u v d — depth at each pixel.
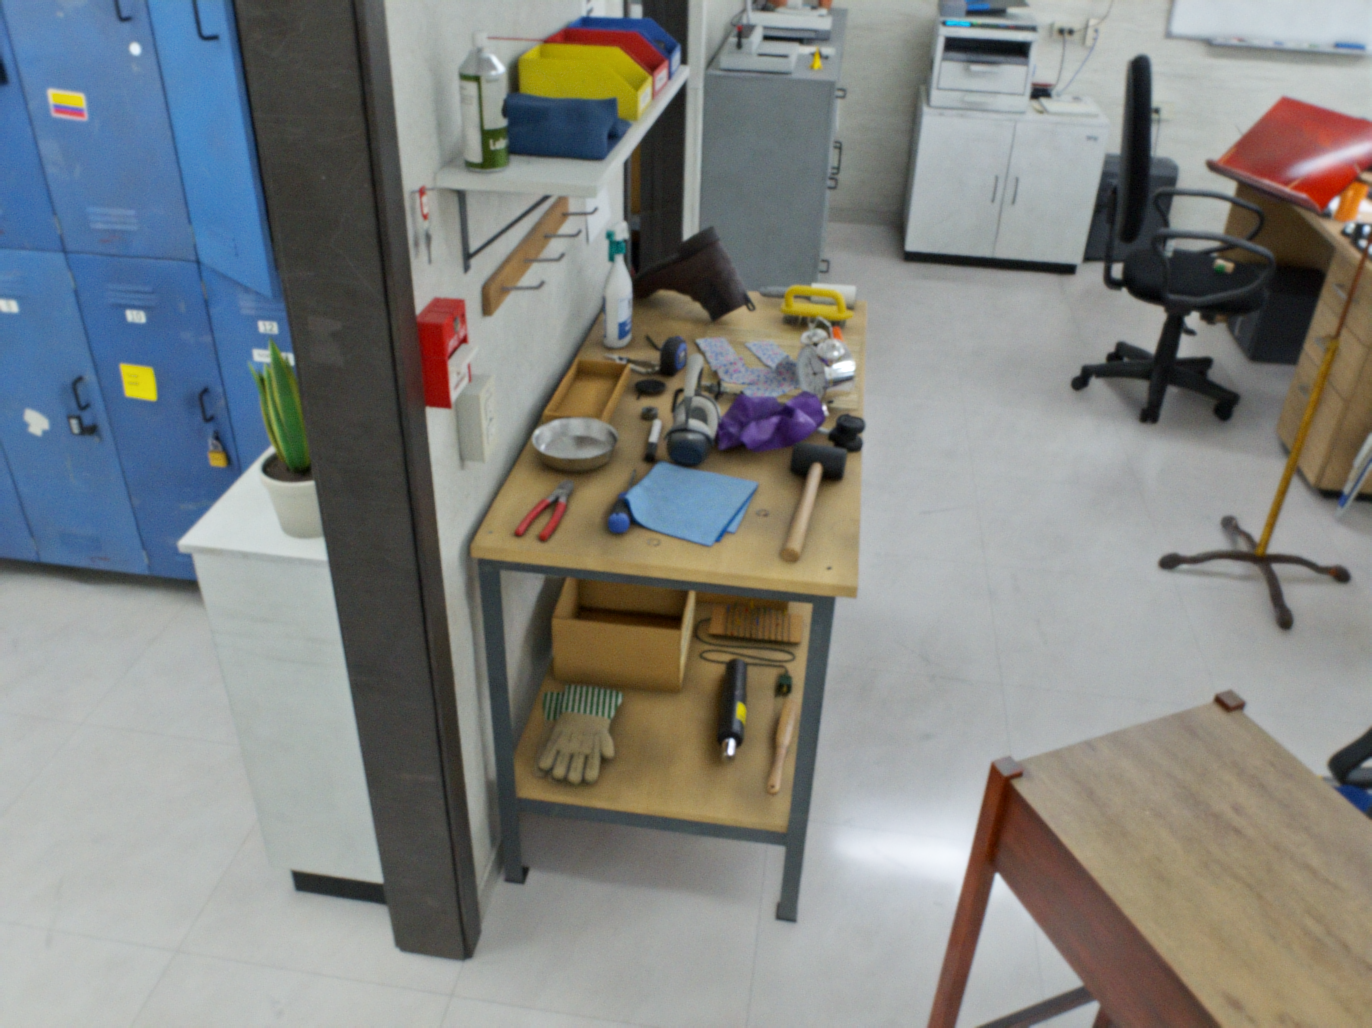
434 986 1.995
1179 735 1.488
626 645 2.254
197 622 2.856
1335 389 3.429
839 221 5.789
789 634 2.455
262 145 1.292
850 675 2.752
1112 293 5.038
